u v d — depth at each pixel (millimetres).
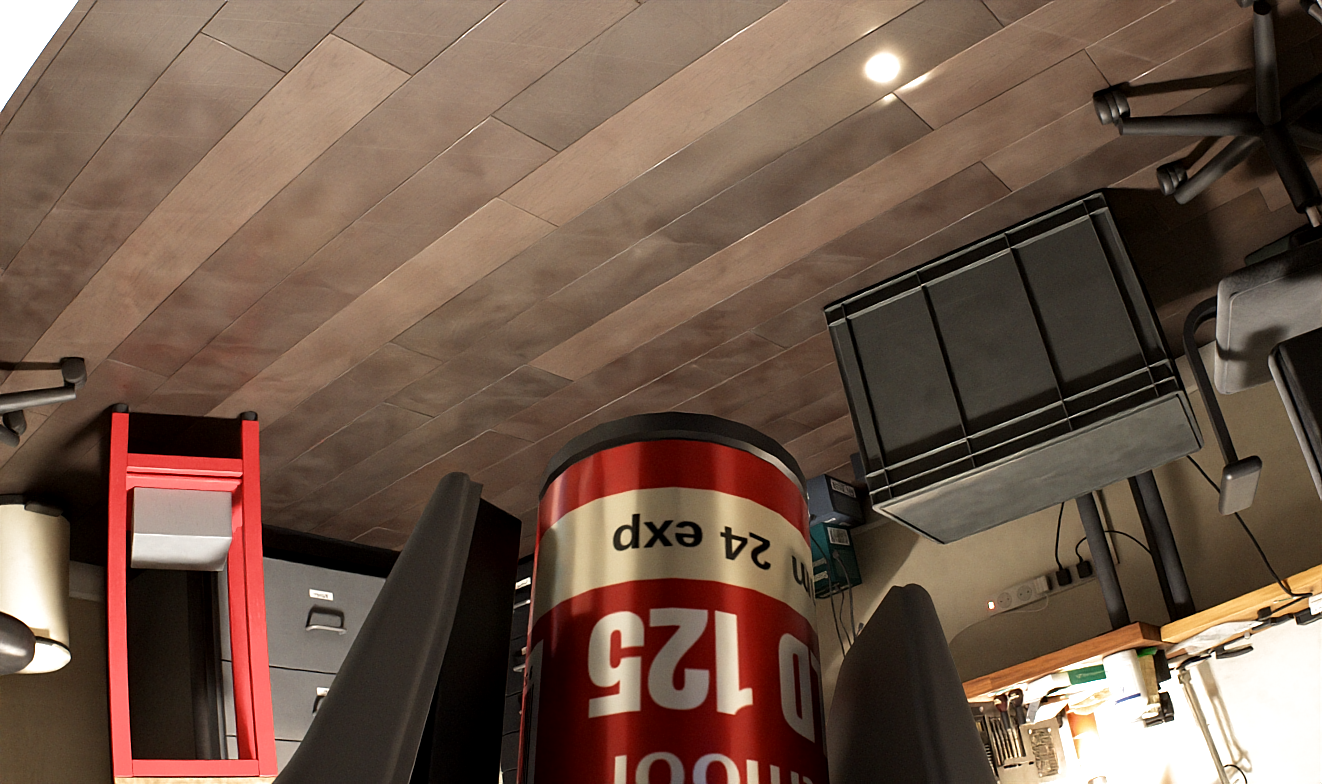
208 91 1393
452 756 85
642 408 2520
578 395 2406
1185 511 2738
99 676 2690
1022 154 1881
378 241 1781
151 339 1894
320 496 2643
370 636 70
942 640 87
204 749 2290
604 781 76
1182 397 1865
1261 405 2674
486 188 1715
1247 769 2462
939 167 1877
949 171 1893
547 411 2449
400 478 2629
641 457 95
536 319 2096
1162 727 2628
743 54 1546
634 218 1862
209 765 1844
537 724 84
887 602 92
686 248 1972
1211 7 1585
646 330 2208
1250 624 2289
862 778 87
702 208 1871
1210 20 1614
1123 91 1756
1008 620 2969
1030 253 2061
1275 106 1650
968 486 2063
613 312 2125
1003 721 2323
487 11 1382
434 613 74
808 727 84
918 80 1660
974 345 2066
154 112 1401
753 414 2657
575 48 1476
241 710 2188
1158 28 1619
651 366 2347
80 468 2284
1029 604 2937
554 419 2491
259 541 2088
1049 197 2020
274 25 1319
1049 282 2025
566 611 88
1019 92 1721
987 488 2096
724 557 89
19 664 1659
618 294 2069
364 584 2849
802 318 2277
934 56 1613
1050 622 2893
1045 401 1964
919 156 1839
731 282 2102
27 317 1746
